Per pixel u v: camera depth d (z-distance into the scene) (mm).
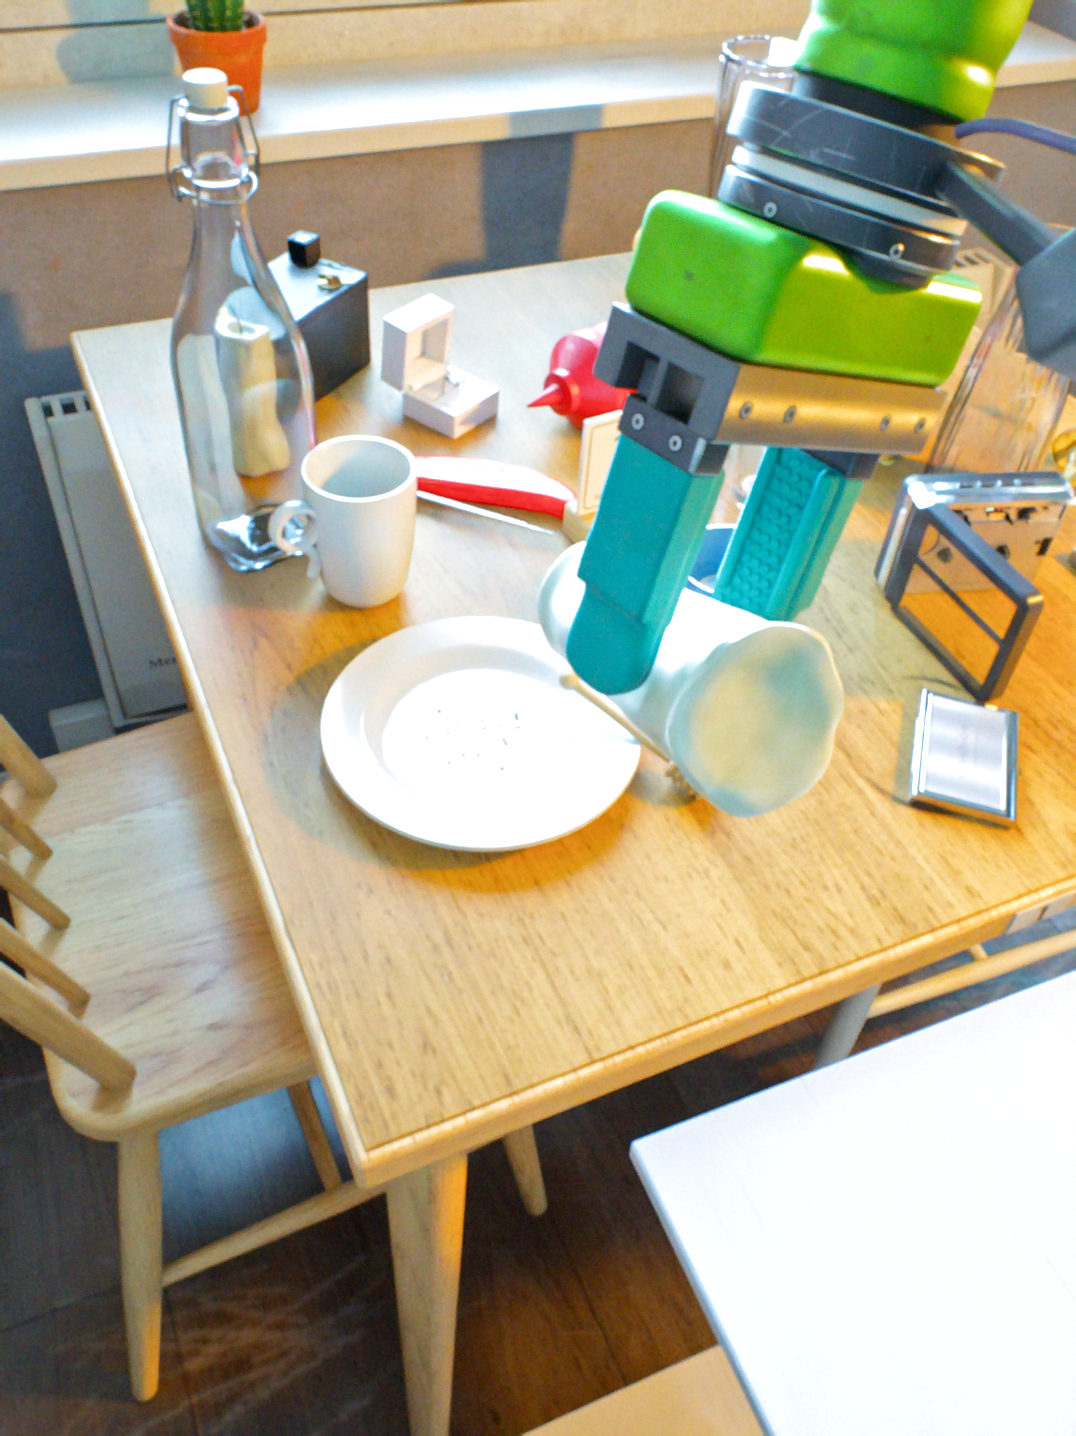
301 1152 1290
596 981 604
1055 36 1489
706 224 288
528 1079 564
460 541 854
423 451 933
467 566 835
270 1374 1136
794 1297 518
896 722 750
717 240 285
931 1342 509
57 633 1415
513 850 660
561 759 701
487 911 631
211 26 1084
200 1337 1155
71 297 1163
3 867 869
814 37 287
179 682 1418
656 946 621
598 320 1102
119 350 1013
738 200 300
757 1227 539
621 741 701
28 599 1368
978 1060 605
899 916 644
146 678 1390
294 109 1159
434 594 811
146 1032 881
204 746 1084
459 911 630
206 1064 866
